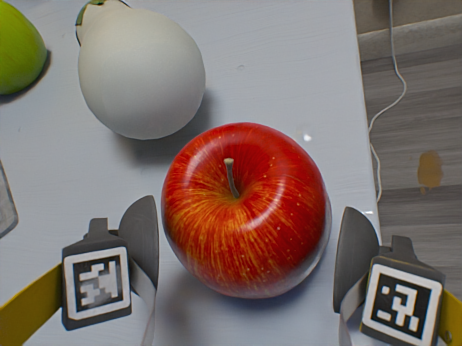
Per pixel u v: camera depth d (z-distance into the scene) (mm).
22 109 337
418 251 862
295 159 144
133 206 142
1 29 308
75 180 271
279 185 138
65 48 363
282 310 181
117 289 114
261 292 150
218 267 139
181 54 204
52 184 277
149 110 204
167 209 152
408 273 106
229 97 260
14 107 343
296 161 143
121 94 198
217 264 138
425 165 951
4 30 310
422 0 998
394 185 954
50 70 353
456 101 1007
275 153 145
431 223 881
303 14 275
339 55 245
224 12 307
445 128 981
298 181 139
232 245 134
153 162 254
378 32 1089
